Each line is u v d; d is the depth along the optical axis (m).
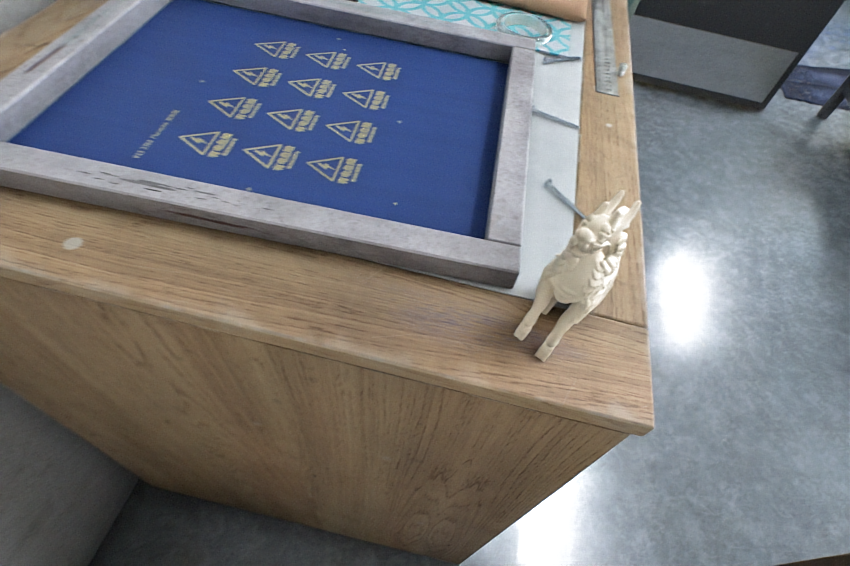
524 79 0.562
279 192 0.439
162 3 0.597
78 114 0.467
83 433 0.777
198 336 0.385
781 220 1.900
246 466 0.720
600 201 0.488
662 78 2.351
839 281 1.734
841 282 1.732
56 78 0.470
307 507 0.885
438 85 0.576
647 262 1.670
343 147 0.487
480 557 1.066
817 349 1.534
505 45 0.608
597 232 0.301
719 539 1.151
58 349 0.480
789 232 1.862
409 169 0.480
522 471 0.480
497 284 0.401
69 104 0.473
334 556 1.033
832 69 2.772
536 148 0.528
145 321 0.384
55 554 0.868
